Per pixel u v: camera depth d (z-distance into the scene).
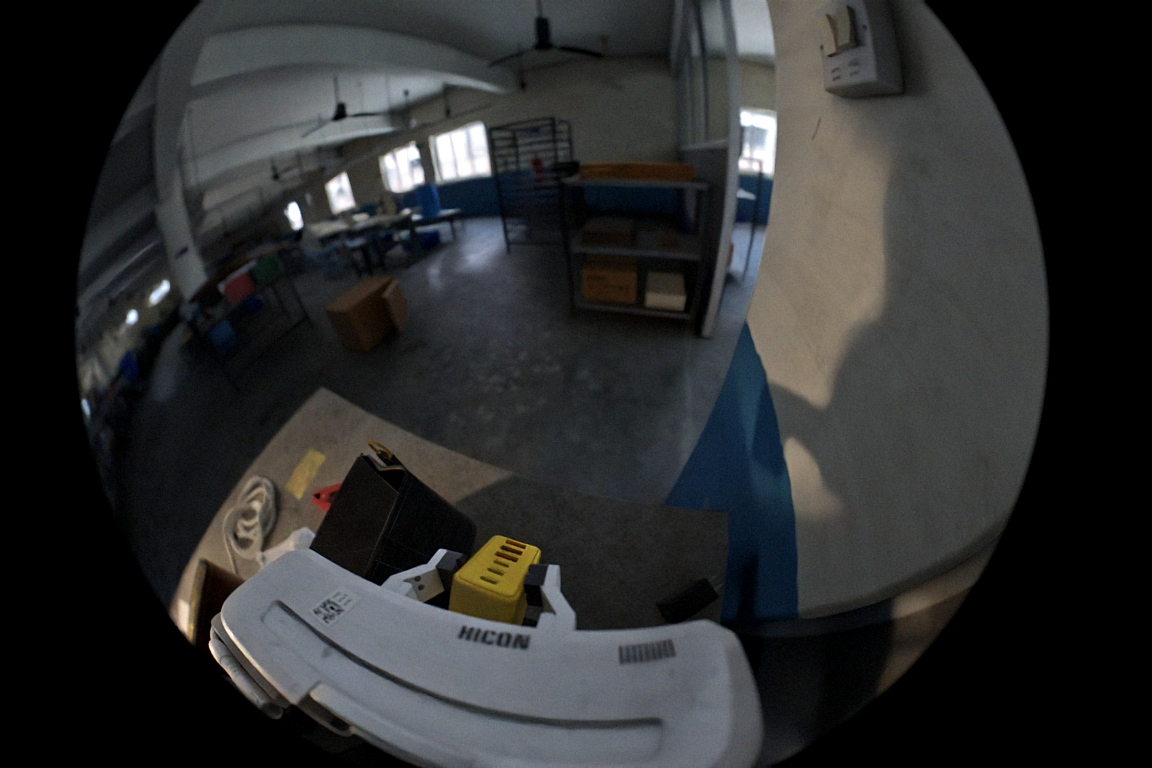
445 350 1.931
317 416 0.442
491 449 1.247
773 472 0.259
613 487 1.045
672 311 1.876
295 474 0.321
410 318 2.378
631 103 3.846
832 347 0.191
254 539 0.191
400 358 1.892
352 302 1.865
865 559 0.069
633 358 1.698
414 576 0.087
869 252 0.136
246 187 3.451
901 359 0.098
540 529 0.287
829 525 0.126
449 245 4.266
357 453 0.377
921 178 0.061
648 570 0.231
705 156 1.782
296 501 0.279
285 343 2.263
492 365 1.759
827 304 0.205
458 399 1.531
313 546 0.118
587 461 1.163
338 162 6.172
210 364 2.041
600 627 0.182
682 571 0.222
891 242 0.107
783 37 0.162
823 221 0.205
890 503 0.073
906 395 0.088
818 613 0.080
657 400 1.407
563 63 3.674
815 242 0.226
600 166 1.497
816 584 0.102
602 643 0.053
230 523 0.181
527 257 3.337
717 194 1.483
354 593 0.060
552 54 3.280
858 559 0.076
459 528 0.240
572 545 0.268
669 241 1.693
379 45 1.524
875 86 0.061
